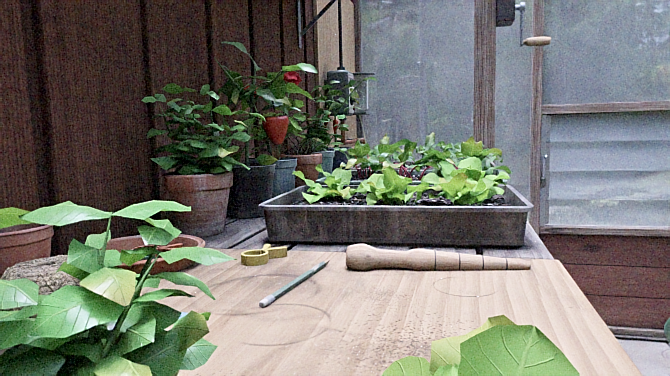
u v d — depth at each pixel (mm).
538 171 2254
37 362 142
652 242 2199
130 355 161
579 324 397
